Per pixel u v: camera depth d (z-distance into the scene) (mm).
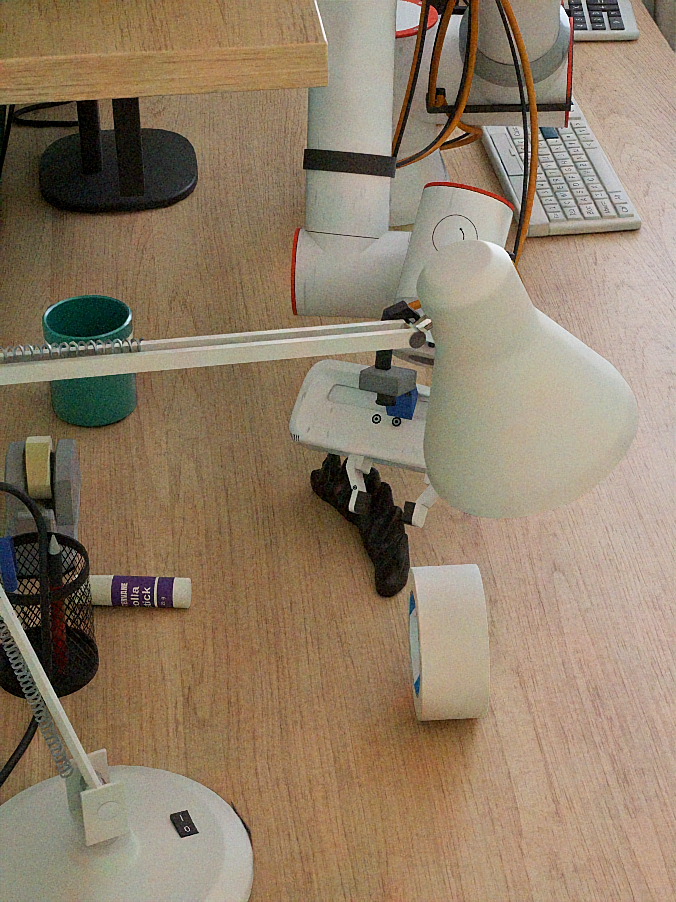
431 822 1432
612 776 1469
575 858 1400
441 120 2160
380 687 1556
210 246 2168
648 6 3090
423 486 1783
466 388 1281
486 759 1486
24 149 2380
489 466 1295
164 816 1399
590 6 2686
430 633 1453
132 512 1756
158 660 1587
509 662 1578
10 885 1348
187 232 2196
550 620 1622
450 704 1470
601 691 1548
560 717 1523
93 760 1346
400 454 1673
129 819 1396
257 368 1955
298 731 1515
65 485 1711
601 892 1373
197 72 1019
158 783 1430
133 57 1011
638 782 1463
